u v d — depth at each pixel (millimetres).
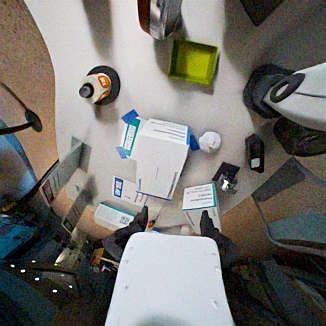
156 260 105
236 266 3232
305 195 1217
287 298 2605
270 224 690
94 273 7415
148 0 123
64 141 440
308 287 2314
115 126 361
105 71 260
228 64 207
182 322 60
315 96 100
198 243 128
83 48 230
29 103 1210
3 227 6360
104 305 4158
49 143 1589
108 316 65
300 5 160
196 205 380
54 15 211
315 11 162
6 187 4113
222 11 165
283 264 2690
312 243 1855
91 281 6991
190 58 216
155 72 255
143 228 182
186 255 111
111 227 629
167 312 62
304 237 550
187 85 260
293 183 651
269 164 324
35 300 5193
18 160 2270
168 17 136
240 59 194
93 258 3206
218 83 241
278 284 2720
